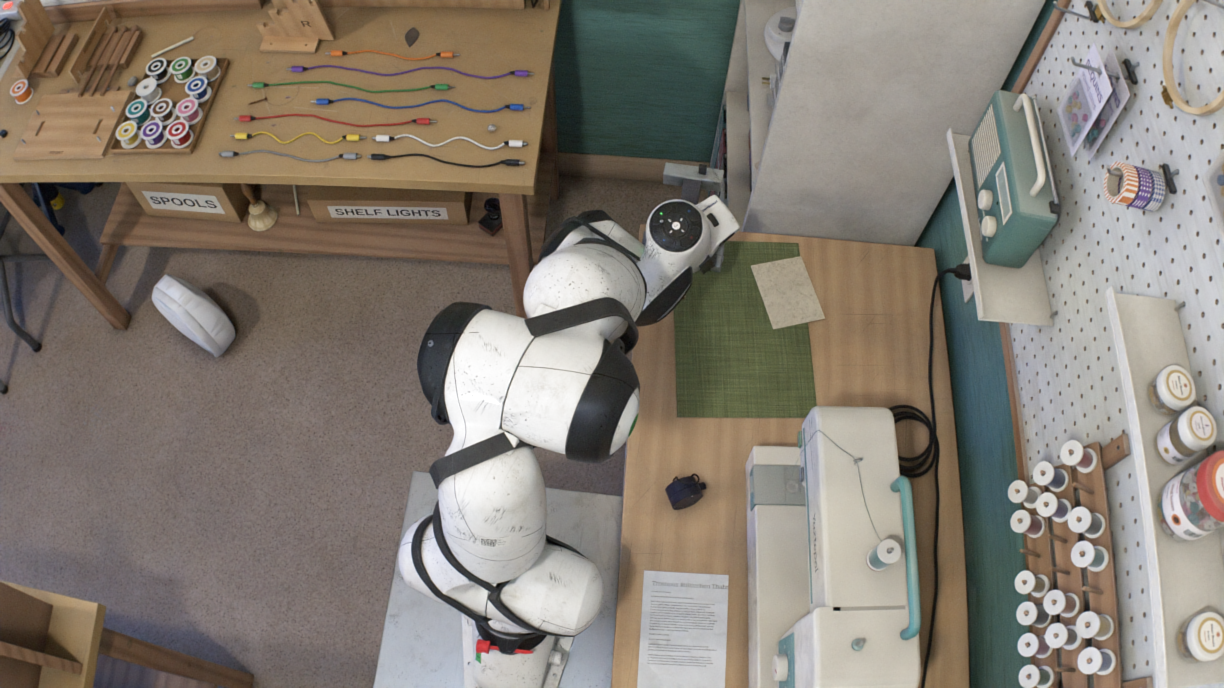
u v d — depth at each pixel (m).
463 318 0.808
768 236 1.527
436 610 1.342
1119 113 0.842
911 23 1.141
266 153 1.538
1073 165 0.983
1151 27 0.782
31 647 1.071
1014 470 1.162
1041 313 1.035
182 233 2.149
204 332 2.096
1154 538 0.635
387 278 2.344
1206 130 0.694
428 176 1.514
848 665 0.918
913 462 1.342
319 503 2.060
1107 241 0.897
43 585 1.928
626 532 1.289
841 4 1.127
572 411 0.775
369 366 2.226
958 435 1.390
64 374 2.197
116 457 2.094
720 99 2.187
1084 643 0.841
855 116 1.331
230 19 1.708
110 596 1.928
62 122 1.570
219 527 2.023
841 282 1.488
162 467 2.087
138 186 2.048
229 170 1.521
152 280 2.335
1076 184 0.975
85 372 2.201
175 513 2.034
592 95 2.211
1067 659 0.852
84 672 1.112
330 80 1.620
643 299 0.953
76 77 1.606
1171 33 0.708
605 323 0.849
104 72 1.627
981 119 1.094
